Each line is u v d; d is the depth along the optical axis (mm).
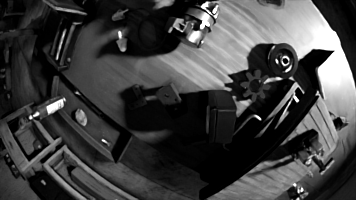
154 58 330
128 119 397
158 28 303
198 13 216
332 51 217
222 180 298
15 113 827
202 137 378
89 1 278
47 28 318
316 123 197
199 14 216
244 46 295
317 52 261
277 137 235
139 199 1514
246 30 281
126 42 307
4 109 1294
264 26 270
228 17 276
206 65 321
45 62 526
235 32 287
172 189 1310
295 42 268
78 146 1308
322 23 223
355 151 346
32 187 555
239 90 332
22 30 468
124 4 285
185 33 221
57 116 1208
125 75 352
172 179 1241
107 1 283
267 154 237
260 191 277
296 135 212
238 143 350
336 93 284
